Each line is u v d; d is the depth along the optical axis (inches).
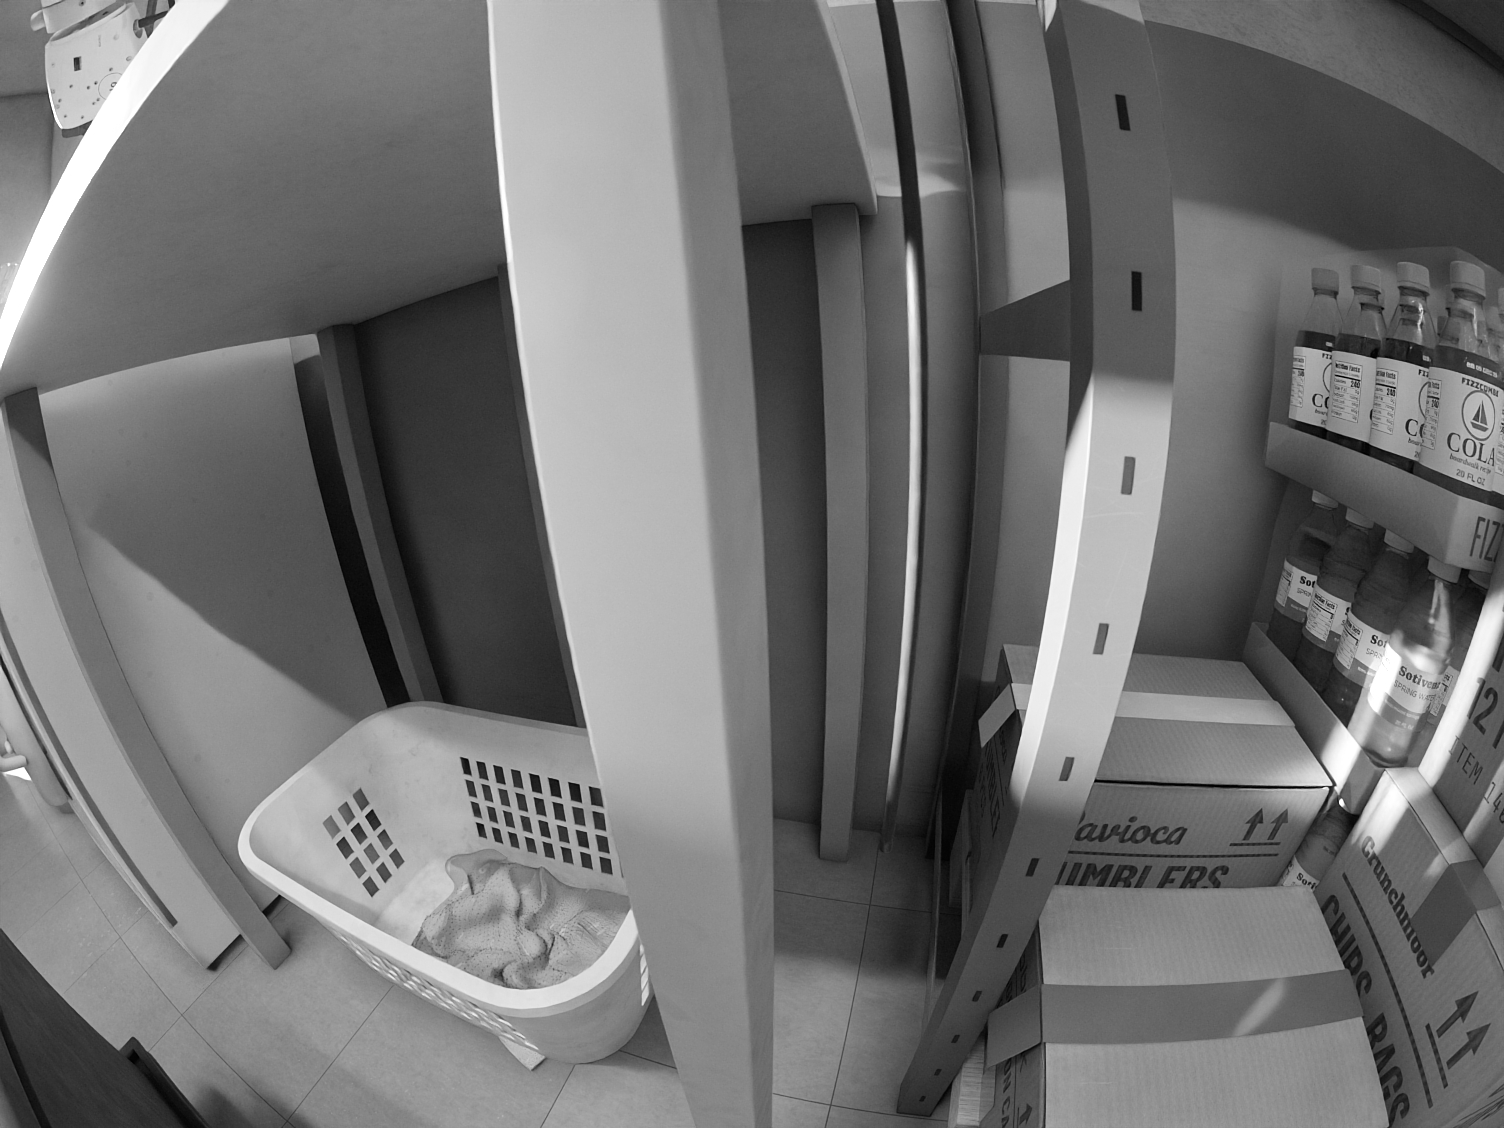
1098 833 17.06
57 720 18.35
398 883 33.11
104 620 21.06
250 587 30.17
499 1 3.30
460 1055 23.42
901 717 9.43
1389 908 8.55
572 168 3.99
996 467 23.79
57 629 18.39
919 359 6.99
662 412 4.76
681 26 3.40
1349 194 10.87
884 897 30.82
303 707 34.52
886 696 31.13
